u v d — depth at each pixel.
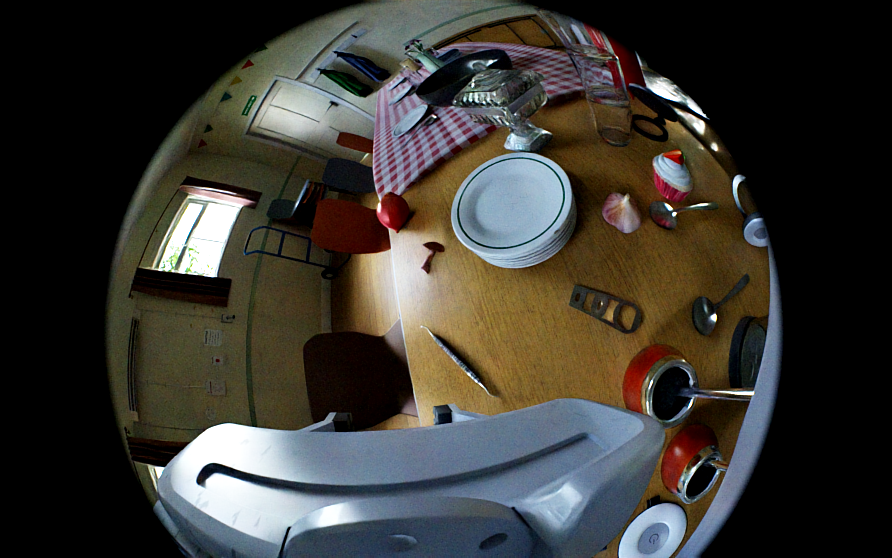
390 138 0.545
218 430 0.052
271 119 1.064
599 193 0.198
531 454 0.060
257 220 1.643
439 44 0.695
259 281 1.631
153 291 0.469
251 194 1.455
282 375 1.640
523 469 0.055
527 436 0.071
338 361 0.739
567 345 0.231
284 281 1.884
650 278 0.164
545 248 0.213
